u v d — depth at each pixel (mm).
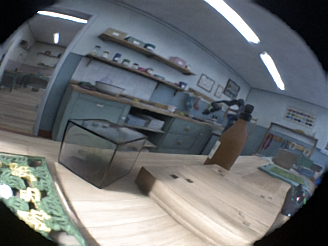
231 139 349
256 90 3784
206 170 267
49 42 4667
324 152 1975
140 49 1869
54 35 3387
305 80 1764
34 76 4737
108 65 1875
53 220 80
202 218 121
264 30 1190
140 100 2224
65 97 1501
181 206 144
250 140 3649
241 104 2162
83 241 68
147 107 1656
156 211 153
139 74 2157
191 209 134
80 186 156
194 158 438
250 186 229
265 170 496
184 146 2247
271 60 1786
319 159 1989
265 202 165
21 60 4128
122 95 2050
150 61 2159
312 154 2199
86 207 123
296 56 1313
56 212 92
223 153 354
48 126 1772
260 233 83
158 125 1968
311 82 1668
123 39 1631
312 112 2408
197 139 2340
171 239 104
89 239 77
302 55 1185
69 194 132
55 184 138
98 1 1296
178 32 2150
